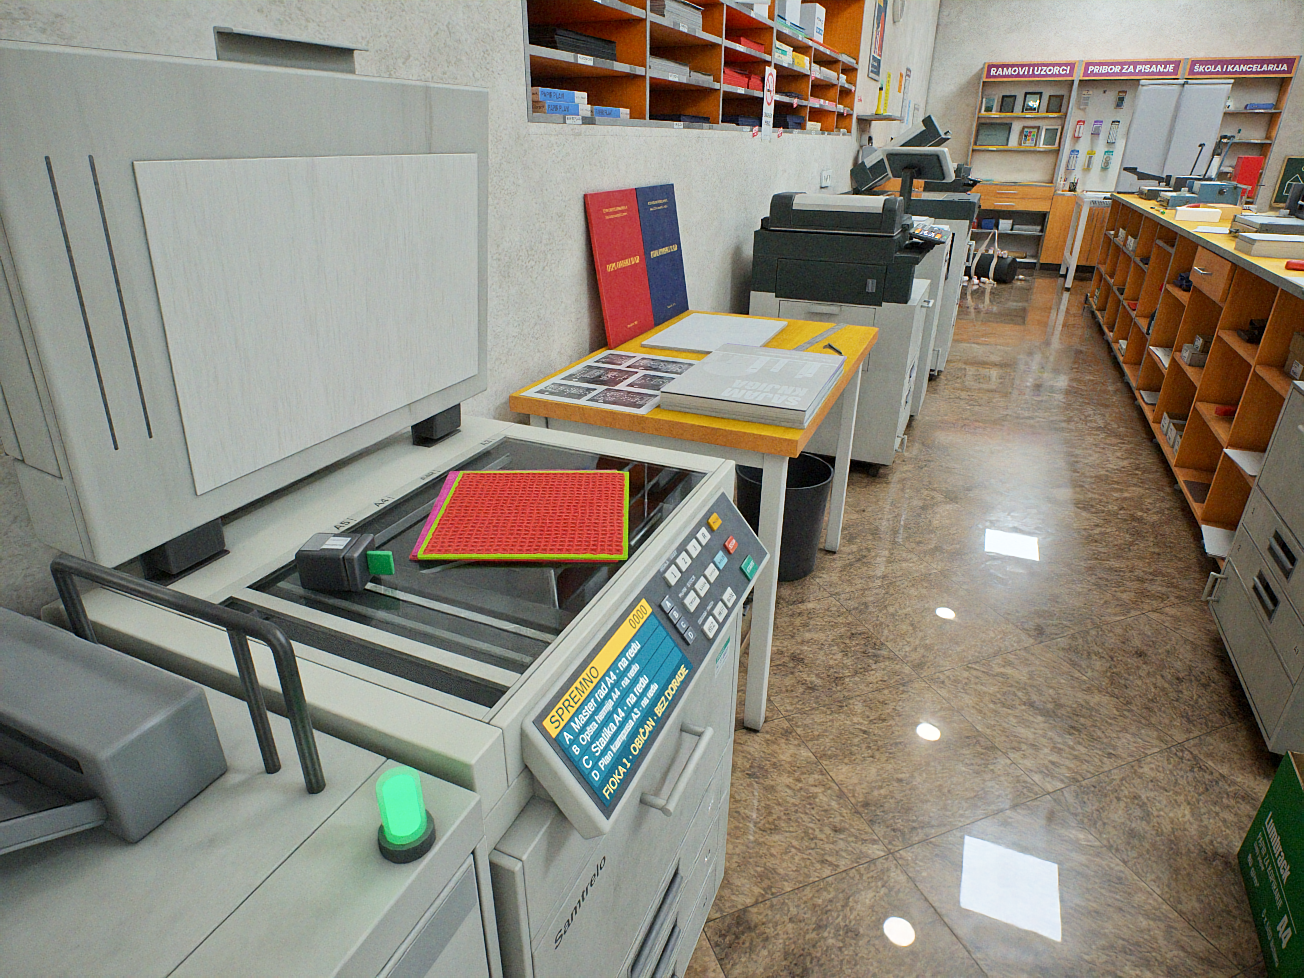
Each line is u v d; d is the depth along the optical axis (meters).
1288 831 1.249
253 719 0.495
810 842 1.450
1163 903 1.334
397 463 0.985
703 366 1.671
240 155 0.652
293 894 0.433
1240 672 1.786
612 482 0.917
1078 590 2.274
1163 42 7.202
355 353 0.841
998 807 1.529
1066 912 1.319
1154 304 4.128
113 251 0.577
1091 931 1.286
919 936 1.278
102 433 0.607
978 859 1.417
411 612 0.696
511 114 1.507
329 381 0.816
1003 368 4.510
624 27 1.995
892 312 2.736
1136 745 1.688
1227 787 1.577
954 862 1.411
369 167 0.786
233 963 0.396
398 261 0.864
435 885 0.468
